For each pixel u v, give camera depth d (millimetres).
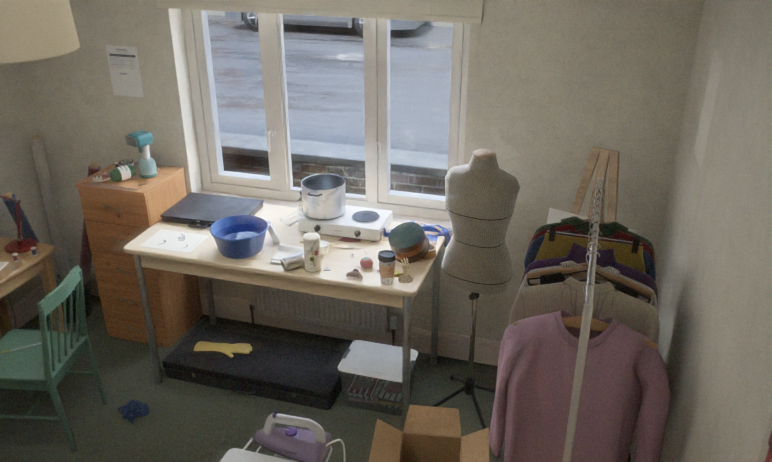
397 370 3860
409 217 4212
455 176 3410
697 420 2109
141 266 3841
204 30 4160
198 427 3840
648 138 3524
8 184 4485
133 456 3646
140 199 4064
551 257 2714
